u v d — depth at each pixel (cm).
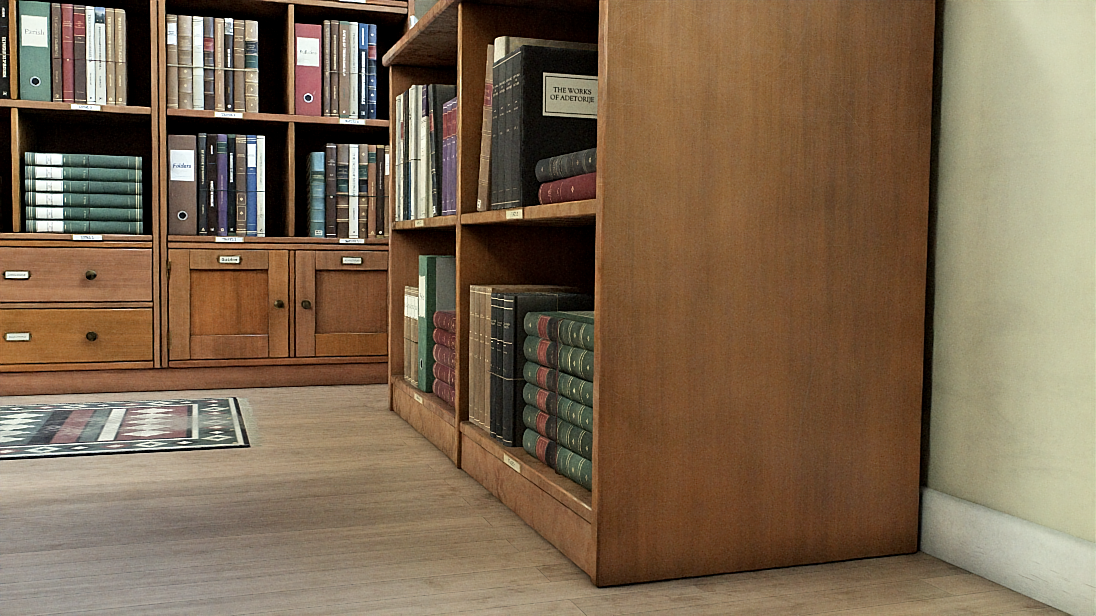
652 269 121.7
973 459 131.5
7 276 264.9
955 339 134.4
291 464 188.6
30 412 239.5
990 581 126.3
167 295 278.4
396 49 231.4
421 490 169.7
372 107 295.6
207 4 287.3
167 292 278.3
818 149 128.5
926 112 133.8
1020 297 123.8
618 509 122.0
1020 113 123.6
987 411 129.1
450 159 197.7
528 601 117.1
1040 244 120.8
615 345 120.6
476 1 182.0
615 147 119.2
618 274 120.2
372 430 224.4
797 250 128.3
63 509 154.8
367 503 160.7
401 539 141.2
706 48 122.4
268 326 288.6
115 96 273.0
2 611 111.8
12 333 266.0
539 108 154.3
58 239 268.6
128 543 137.7
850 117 129.8
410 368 235.8
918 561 134.1
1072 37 116.2
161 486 170.2
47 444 201.9
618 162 119.4
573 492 132.4
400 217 244.4
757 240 126.3
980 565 128.0
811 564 132.1
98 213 273.4
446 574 126.3
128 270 274.7
